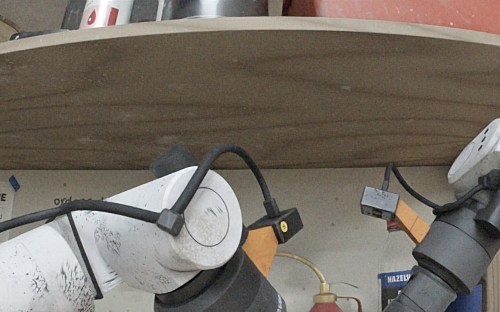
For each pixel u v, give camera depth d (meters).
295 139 0.645
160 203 0.223
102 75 0.446
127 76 0.452
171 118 0.566
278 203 0.770
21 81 0.444
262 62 0.430
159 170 0.296
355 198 0.769
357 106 0.530
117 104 0.520
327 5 0.433
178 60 0.424
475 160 0.356
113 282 0.280
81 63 0.418
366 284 0.709
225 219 0.252
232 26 0.376
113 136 0.627
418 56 0.406
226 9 0.421
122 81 0.462
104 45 0.389
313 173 0.789
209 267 0.232
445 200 0.760
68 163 0.760
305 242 0.742
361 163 0.764
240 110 0.544
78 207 0.236
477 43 0.370
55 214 0.251
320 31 0.375
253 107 0.536
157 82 0.468
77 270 0.198
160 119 0.569
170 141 0.651
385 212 0.410
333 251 0.735
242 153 0.325
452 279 0.348
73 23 0.652
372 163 0.765
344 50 0.404
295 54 0.415
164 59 0.421
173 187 0.228
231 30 0.375
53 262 0.191
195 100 0.515
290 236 0.370
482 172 0.355
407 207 0.407
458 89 0.471
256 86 0.482
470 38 0.371
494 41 0.370
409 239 0.736
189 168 0.243
